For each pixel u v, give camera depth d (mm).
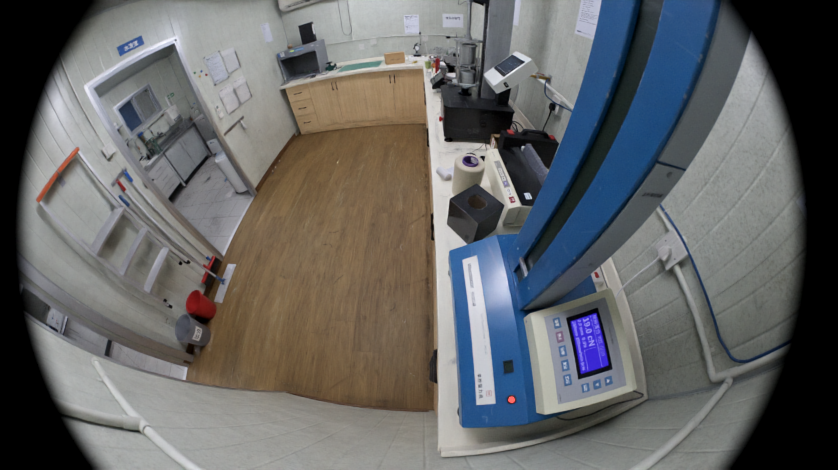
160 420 153
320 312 1533
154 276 918
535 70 734
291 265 1783
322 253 1845
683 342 268
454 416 454
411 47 2681
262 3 1576
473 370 427
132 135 1693
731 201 159
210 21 1014
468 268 571
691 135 88
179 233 1265
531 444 346
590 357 292
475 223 662
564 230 288
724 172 169
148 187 944
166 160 2289
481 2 715
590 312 334
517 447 349
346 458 329
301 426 502
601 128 192
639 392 351
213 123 1550
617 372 246
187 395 354
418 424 737
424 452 406
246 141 2111
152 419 137
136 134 1775
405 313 1517
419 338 1407
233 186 2335
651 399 309
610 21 109
